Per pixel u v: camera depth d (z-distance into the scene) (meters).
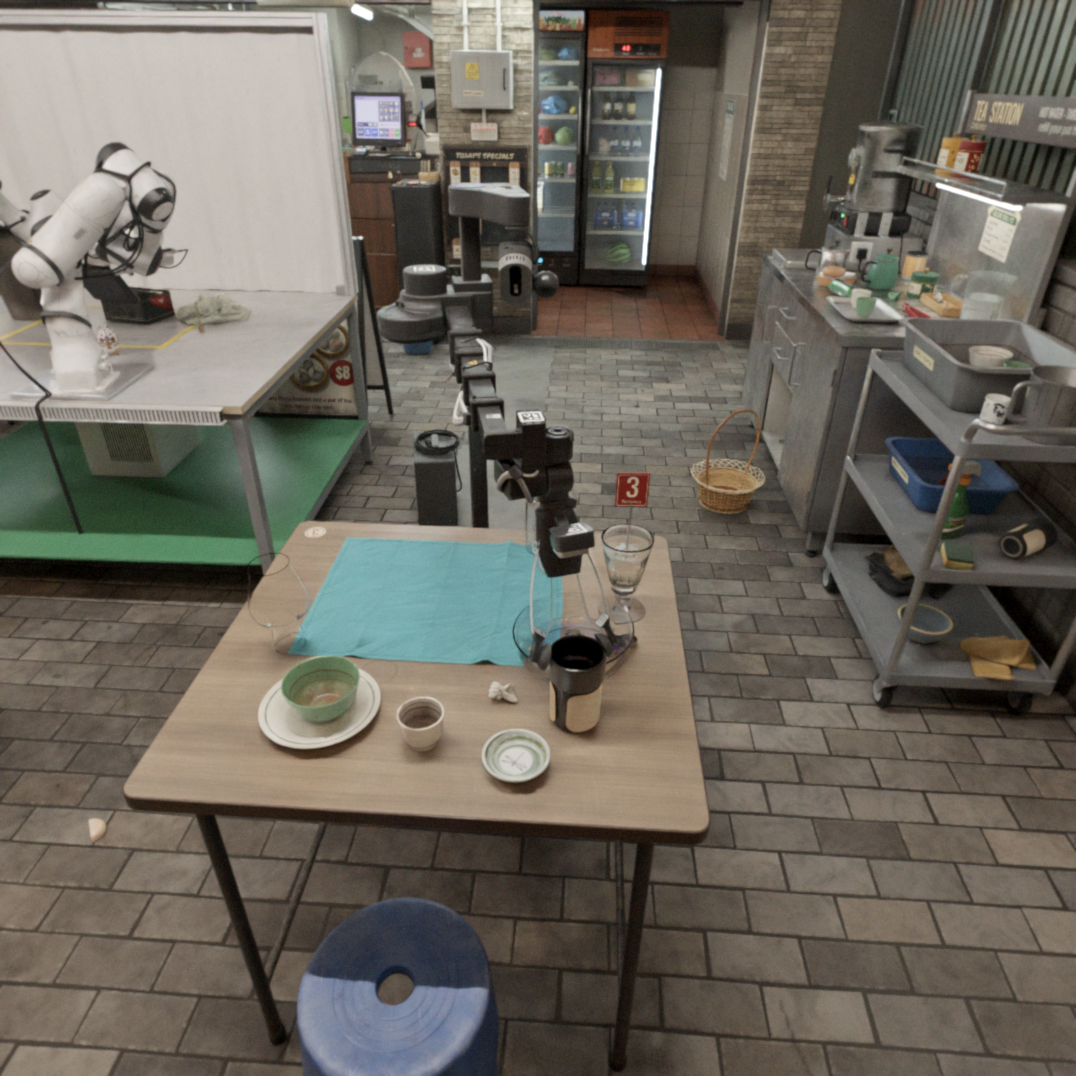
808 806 1.934
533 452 0.989
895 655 2.081
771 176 4.853
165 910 1.676
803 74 4.555
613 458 3.696
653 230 6.944
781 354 3.248
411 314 1.447
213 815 1.121
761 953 1.607
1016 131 2.541
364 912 1.194
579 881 1.746
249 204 3.090
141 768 1.061
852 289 2.812
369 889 1.725
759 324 3.685
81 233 2.017
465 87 4.585
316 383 3.629
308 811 1.008
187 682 2.305
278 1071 1.407
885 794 1.969
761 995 1.535
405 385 4.539
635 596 1.426
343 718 1.142
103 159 2.015
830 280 2.987
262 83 2.855
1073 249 2.445
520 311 5.400
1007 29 2.954
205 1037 1.455
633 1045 1.451
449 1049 1.027
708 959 1.597
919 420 2.599
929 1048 1.454
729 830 1.871
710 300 6.119
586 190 6.259
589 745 1.106
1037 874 1.774
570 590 1.440
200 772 1.056
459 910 1.685
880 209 3.190
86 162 3.030
